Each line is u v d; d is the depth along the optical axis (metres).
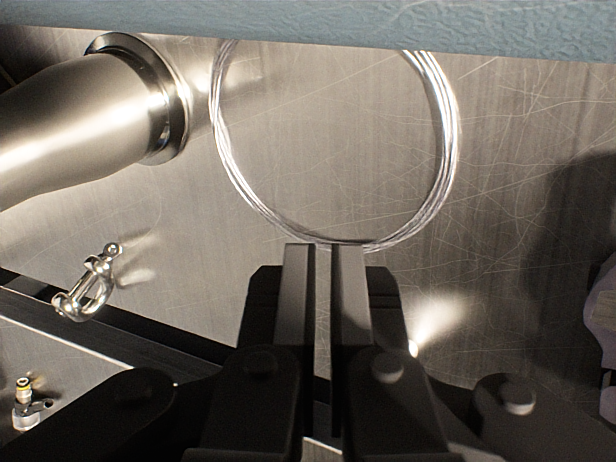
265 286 0.119
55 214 0.355
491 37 0.071
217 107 0.253
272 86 0.238
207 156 0.273
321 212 0.256
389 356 0.091
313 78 0.227
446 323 0.251
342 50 0.216
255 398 0.085
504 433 0.079
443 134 0.209
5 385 0.515
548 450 0.077
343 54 0.216
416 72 0.206
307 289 0.111
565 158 0.195
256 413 0.083
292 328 0.101
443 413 0.089
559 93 0.187
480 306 0.239
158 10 0.091
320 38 0.084
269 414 0.082
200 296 0.324
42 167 0.219
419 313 0.256
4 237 0.397
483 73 0.195
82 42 0.277
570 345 0.227
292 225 0.267
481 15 0.068
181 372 0.391
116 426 0.081
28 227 0.376
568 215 0.204
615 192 0.193
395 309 0.112
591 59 0.069
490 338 0.244
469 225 0.224
